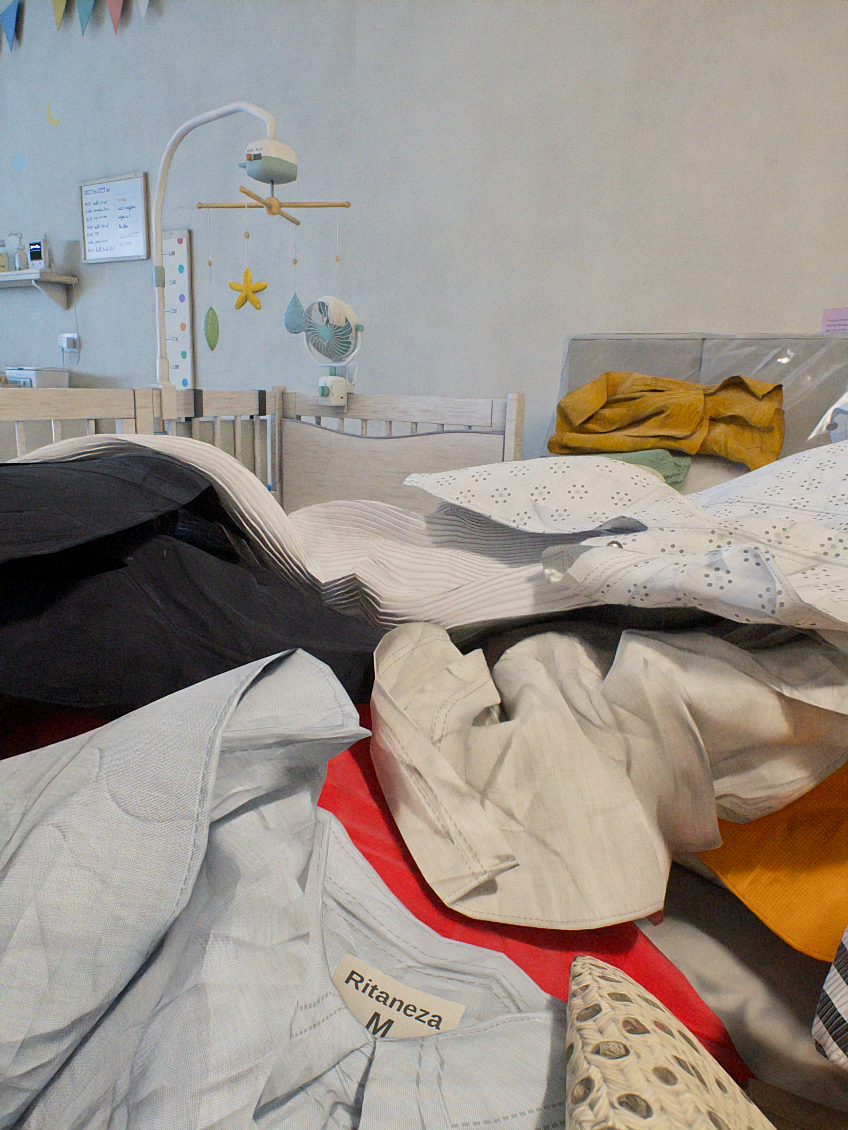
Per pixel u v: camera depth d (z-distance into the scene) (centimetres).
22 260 327.8
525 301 225.8
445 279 237.9
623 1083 17.5
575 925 32.3
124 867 21.1
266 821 22.7
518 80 216.4
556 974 31.7
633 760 37.7
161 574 34.5
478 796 34.1
